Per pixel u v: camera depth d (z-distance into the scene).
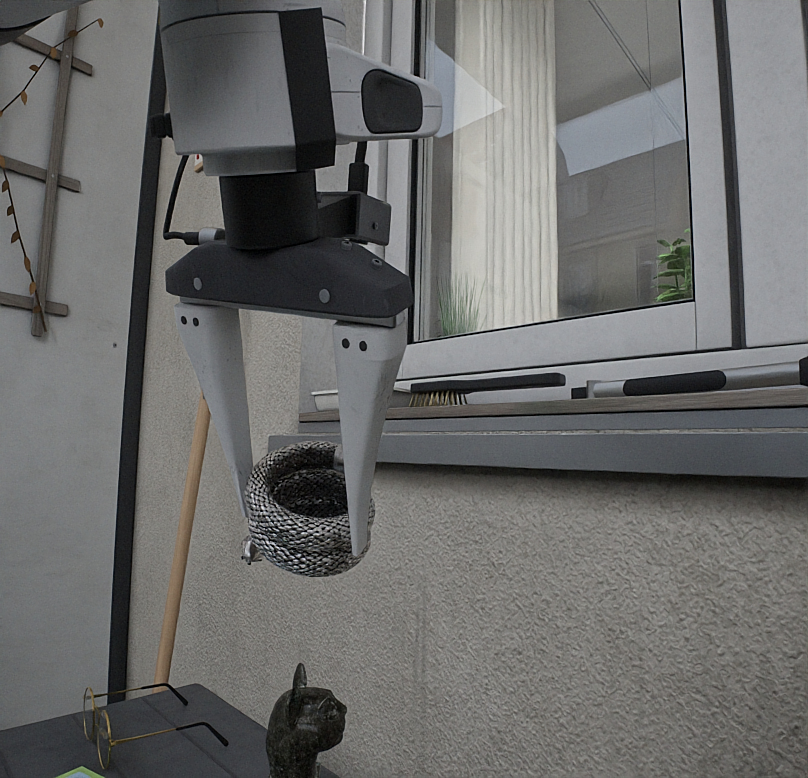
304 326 0.908
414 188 0.955
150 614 1.224
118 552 1.293
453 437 0.617
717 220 0.599
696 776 0.454
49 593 1.178
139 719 0.654
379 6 1.008
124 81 1.336
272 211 0.263
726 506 0.459
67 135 1.237
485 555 0.624
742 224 0.562
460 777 0.621
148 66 1.381
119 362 1.309
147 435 1.310
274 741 0.476
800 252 0.523
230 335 0.328
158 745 0.598
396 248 0.955
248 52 0.224
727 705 0.444
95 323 1.272
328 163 0.257
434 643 0.664
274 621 0.894
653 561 0.497
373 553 0.749
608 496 0.532
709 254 0.603
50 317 1.202
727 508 0.458
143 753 0.579
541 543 0.577
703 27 0.622
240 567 0.977
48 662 1.168
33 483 1.165
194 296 0.308
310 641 0.826
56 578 1.189
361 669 0.747
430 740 0.656
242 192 0.261
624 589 0.513
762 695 0.427
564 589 0.555
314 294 0.268
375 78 0.251
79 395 1.241
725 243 0.592
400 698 0.694
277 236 0.267
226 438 0.340
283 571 0.887
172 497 1.189
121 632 1.289
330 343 0.947
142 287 1.360
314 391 0.918
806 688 0.406
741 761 0.432
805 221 0.521
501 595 0.605
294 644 0.853
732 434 0.424
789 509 0.426
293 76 0.231
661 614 0.488
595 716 0.521
